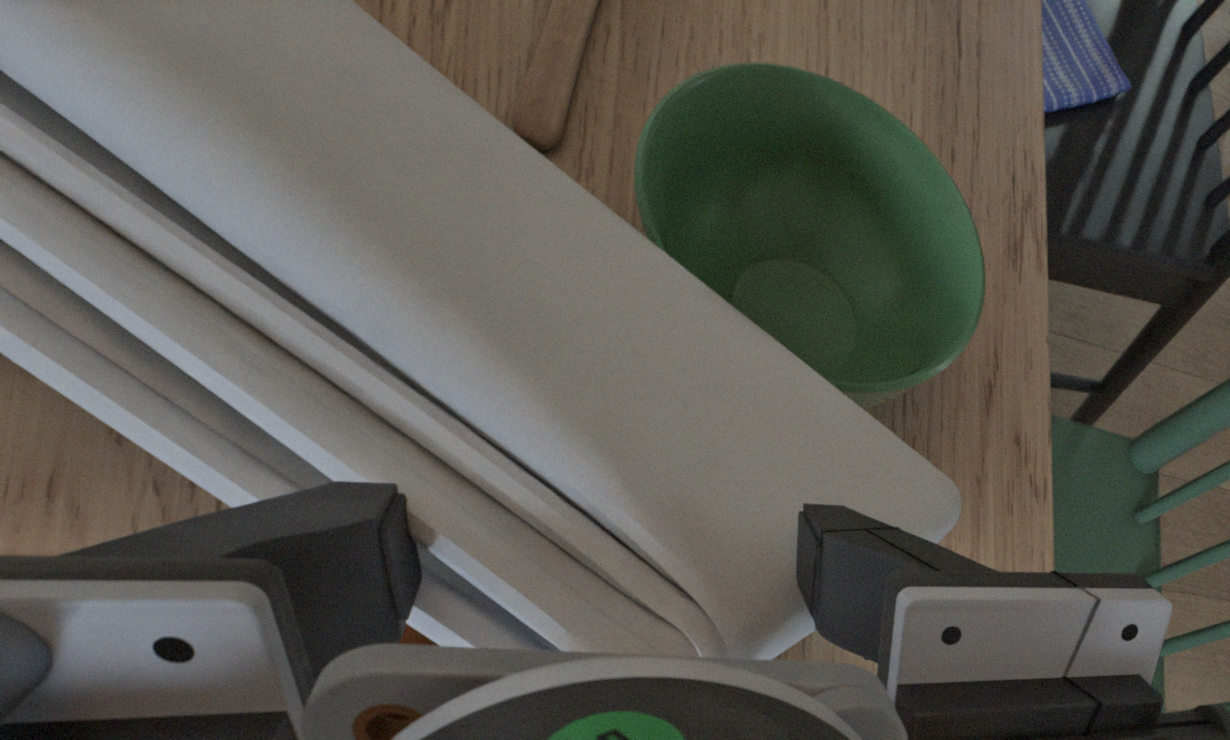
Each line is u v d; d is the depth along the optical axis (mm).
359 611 132
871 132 291
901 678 119
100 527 224
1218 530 1396
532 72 283
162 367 164
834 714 91
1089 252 784
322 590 126
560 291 202
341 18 219
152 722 86
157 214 166
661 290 220
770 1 334
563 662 84
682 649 157
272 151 168
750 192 298
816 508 173
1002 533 348
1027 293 370
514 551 151
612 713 71
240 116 170
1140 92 826
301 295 169
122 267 156
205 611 83
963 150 365
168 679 85
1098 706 126
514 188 215
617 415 177
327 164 176
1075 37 785
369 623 134
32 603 78
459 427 163
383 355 167
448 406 166
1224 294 1479
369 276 163
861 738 95
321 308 168
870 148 295
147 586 82
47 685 81
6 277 161
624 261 219
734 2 327
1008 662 125
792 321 313
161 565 86
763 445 206
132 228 163
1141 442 740
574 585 155
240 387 149
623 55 304
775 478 199
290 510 128
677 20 315
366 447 151
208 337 153
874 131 290
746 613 168
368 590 132
